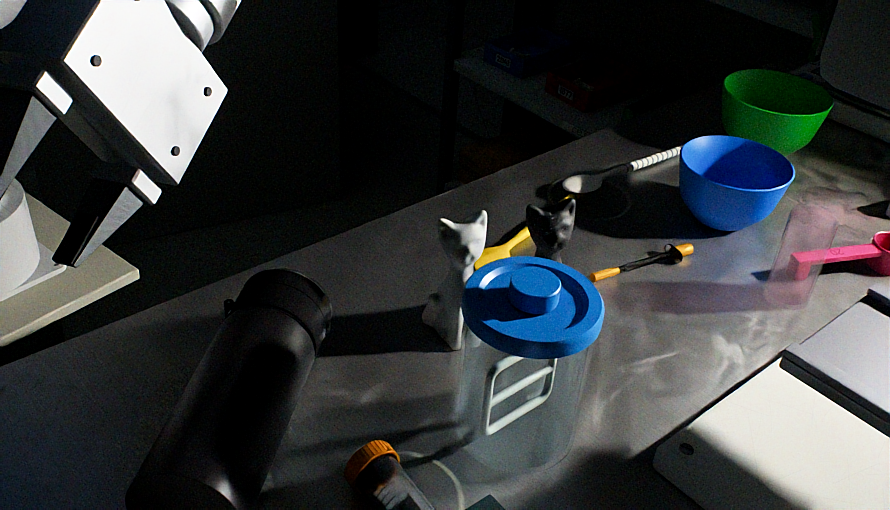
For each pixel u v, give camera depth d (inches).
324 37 87.12
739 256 31.84
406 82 125.56
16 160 17.59
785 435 23.57
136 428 23.55
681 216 33.82
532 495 22.49
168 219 90.50
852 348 21.76
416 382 25.54
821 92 37.71
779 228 33.53
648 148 38.18
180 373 25.31
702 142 33.97
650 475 23.28
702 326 28.46
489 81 83.00
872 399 19.97
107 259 33.60
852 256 30.74
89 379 24.92
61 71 17.84
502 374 26.03
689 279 30.51
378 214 97.17
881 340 22.08
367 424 24.11
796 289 30.41
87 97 18.53
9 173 17.53
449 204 33.56
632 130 39.49
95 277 32.67
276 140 91.07
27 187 97.28
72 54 17.65
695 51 80.61
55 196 83.62
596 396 25.54
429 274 29.84
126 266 33.31
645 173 36.38
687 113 41.20
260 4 82.32
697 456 22.77
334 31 87.26
